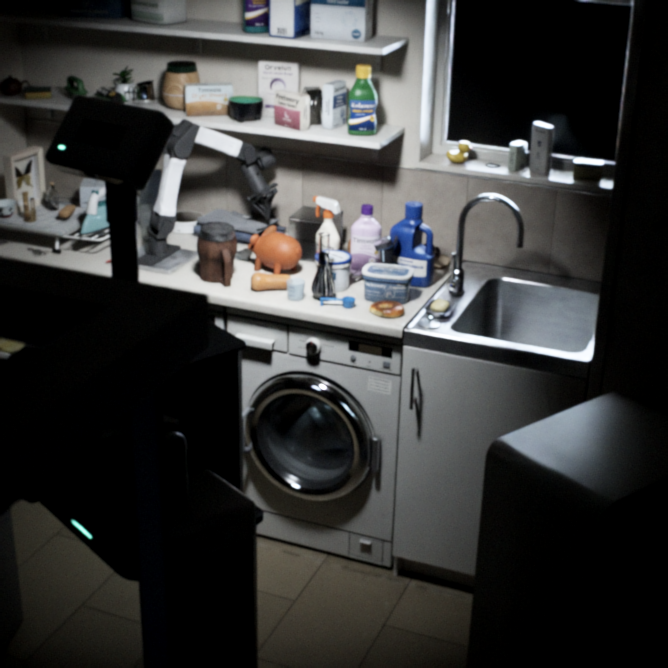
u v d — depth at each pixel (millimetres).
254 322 3661
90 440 725
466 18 3830
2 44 4251
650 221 3036
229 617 2459
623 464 2762
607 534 2635
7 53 4289
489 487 2880
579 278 3840
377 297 3598
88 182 4298
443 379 3443
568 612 2744
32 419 662
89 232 3900
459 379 3422
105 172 1987
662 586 2893
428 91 3866
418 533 3680
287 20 3669
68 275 872
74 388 700
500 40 3814
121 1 3989
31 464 667
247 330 3682
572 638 2753
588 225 3762
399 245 3703
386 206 4013
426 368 3451
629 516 2670
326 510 3829
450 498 3586
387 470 3678
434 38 3829
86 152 2020
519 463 2787
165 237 3846
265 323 3646
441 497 3597
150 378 785
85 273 877
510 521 2839
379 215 4035
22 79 4403
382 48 3565
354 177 4019
